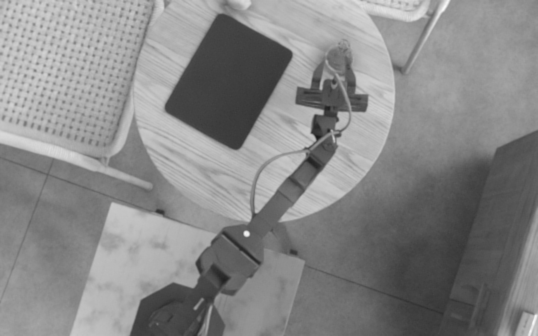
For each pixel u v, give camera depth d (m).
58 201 2.489
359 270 2.468
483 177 2.501
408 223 2.484
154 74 1.776
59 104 2.080
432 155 2.508
